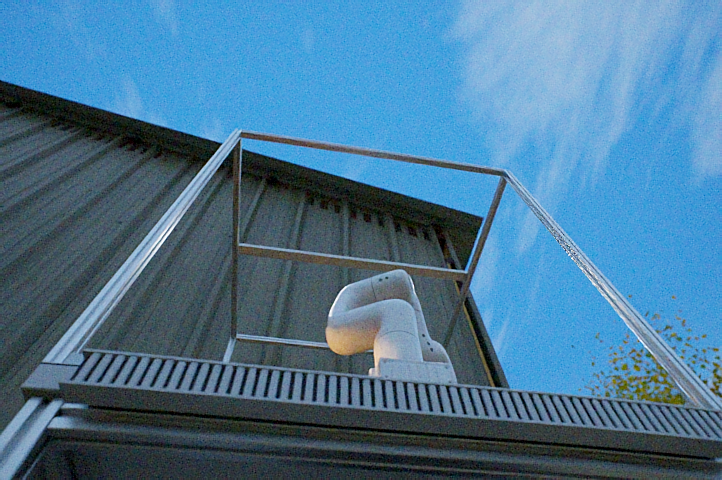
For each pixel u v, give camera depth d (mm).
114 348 1556
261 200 2798
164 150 3259
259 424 434
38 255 1943
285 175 3090
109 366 420
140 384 409
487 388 474
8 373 1407
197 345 1622
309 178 3008
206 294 1916
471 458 440
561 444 473
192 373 426
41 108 3484
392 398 441
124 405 410
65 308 1693
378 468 442
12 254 1918
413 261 2473
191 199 828
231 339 1576
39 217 2203
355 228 2705
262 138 1212
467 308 2199
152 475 495
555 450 471
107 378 405
